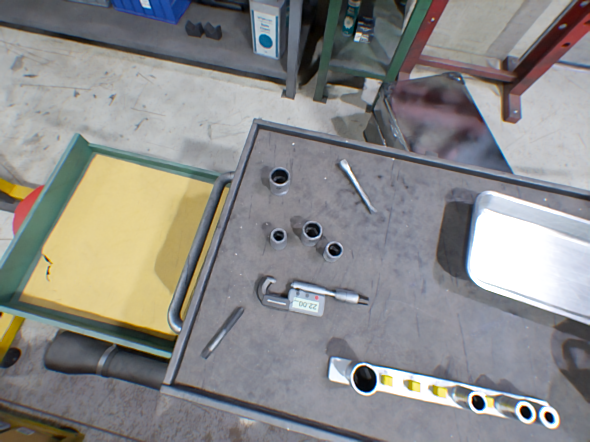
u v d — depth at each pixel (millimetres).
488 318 407
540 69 1598
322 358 386
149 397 1231
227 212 443
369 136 1638
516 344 396
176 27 1734
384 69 1517
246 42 1702
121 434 1185
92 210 849
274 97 1793
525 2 1620
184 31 1724
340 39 1586
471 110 1348
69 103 1750
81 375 1255
